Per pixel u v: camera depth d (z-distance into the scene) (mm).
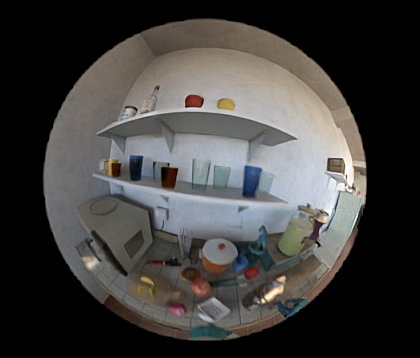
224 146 458
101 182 451
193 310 101
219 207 504
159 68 367
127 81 309
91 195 341
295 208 472
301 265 197
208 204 506
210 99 420
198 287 209
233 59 314
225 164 470
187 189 333
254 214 498
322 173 402
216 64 349
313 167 413
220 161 470
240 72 353
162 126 328
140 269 253
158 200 525
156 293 147
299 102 330
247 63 312
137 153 494
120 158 509
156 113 246
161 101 435
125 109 296
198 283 226
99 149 383
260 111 407
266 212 491
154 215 545
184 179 495
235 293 193
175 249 486
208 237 539
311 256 216
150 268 288
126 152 499
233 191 384
